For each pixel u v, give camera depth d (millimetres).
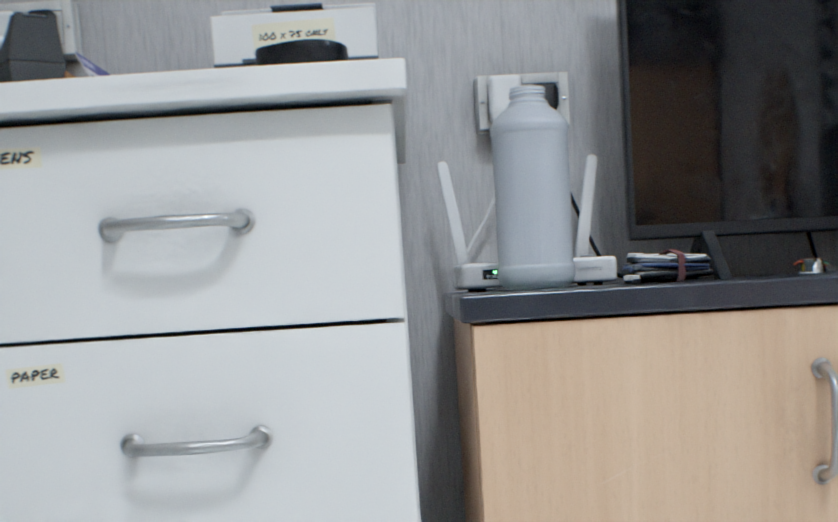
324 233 911
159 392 924
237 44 1157
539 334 1061
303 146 900
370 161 904
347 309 922
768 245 1487
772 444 1089
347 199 908
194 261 909
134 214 901
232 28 1154
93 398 922
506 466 1079
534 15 1426
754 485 1094
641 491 1089
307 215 908
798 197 1301
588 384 1071
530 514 1087
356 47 1164
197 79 861
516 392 1068
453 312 1195
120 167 895
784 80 1279
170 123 891
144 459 932
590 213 1380
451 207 1361
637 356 1069
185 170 898
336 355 927
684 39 1267
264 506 943
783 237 1486
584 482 1085
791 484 1096
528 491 1084
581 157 1457
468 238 1466
